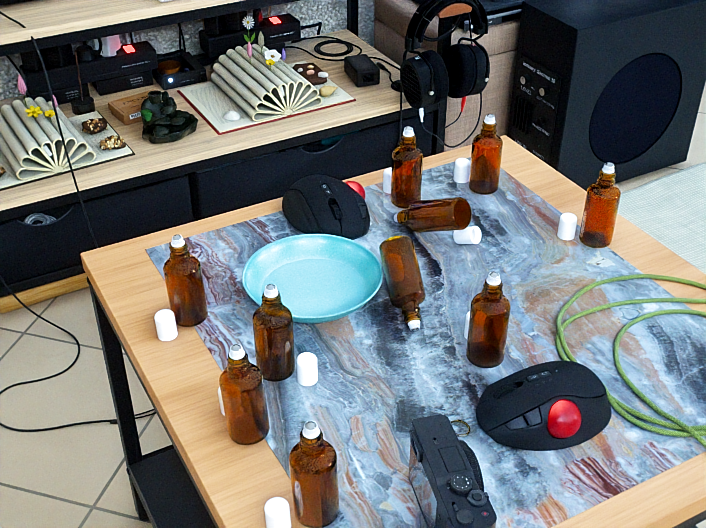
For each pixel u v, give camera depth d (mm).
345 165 1820
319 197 1057
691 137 2052
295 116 1757
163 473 1205
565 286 987
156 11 1461
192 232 1072
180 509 1157
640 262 1024
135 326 933
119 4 1467
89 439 1415
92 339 1606
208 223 1087
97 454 1391
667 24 1824
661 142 2010
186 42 1980
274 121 1740
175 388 860
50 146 1559
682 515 754
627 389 858
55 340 1604
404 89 1771
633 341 913
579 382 805
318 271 1000
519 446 791
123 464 1374
